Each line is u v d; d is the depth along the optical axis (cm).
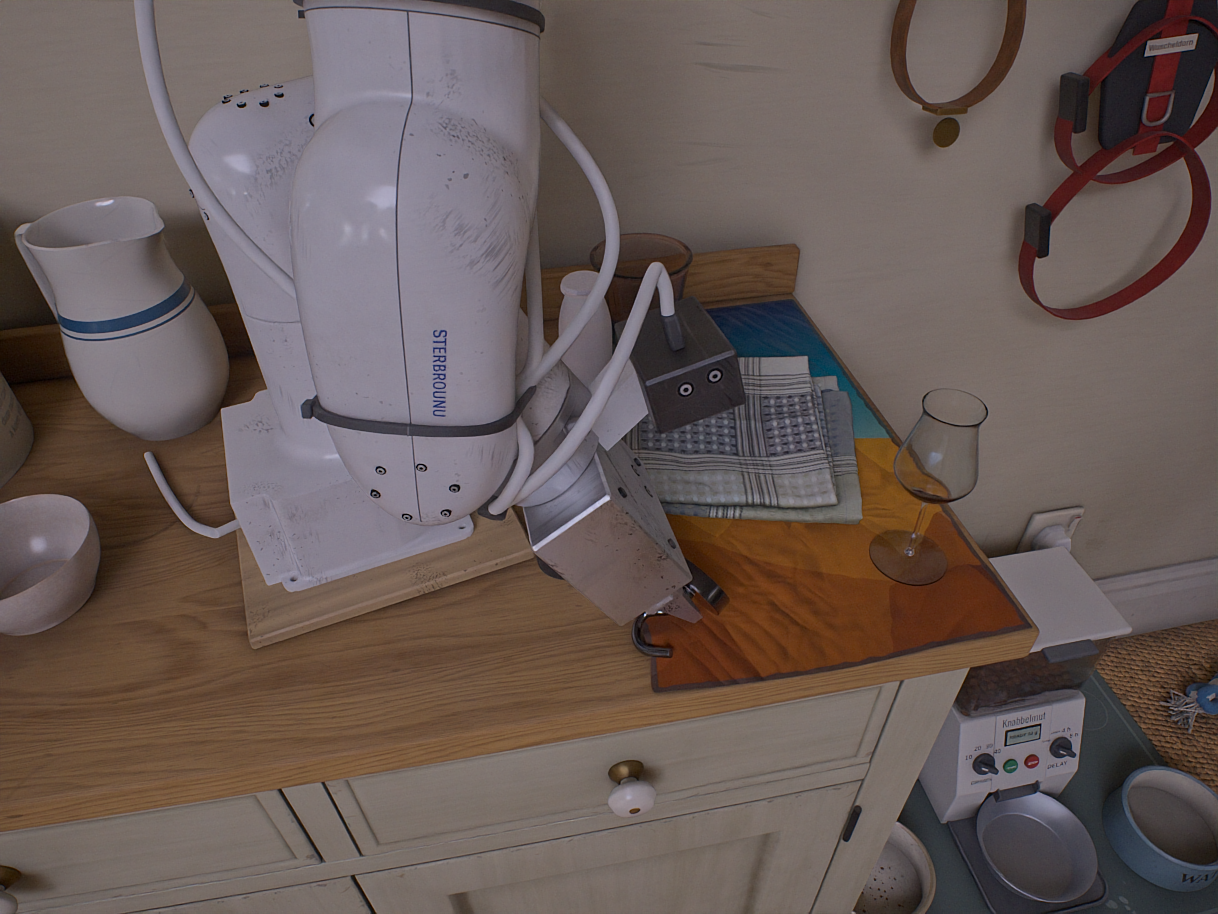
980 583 51.5
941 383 98.0
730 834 64.3
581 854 61.8
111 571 54.4
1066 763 113.7
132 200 60.4
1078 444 110.0
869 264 85.1
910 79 72.9
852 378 69.9
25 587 52.9
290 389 46.5
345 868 56.9
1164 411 108.9
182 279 61.7
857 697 53.8
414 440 29.6
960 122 76.5
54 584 47.9
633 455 49.1
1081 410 105.7
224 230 32.2
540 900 67.2
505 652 48.6
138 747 44.1
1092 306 87.5
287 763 43.4
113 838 49.0
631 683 46.7
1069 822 113.5
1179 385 106.0
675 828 61.7
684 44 67.6
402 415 28.7
